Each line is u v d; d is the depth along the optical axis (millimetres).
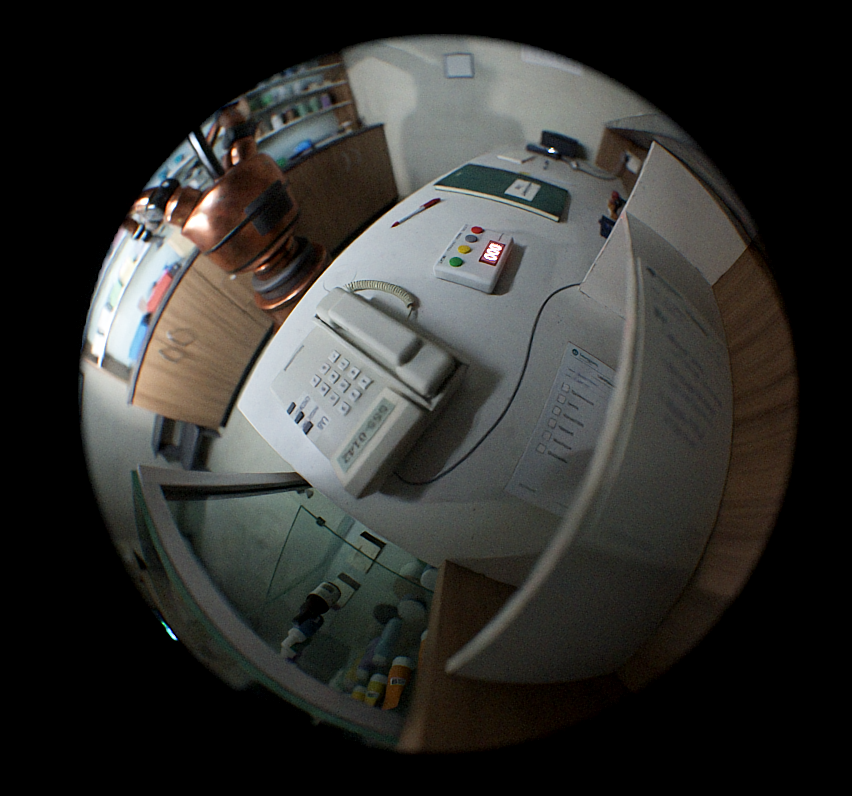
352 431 232
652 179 72
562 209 343
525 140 603
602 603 60
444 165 1024
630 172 374
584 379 257
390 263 335
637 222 130
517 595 77
